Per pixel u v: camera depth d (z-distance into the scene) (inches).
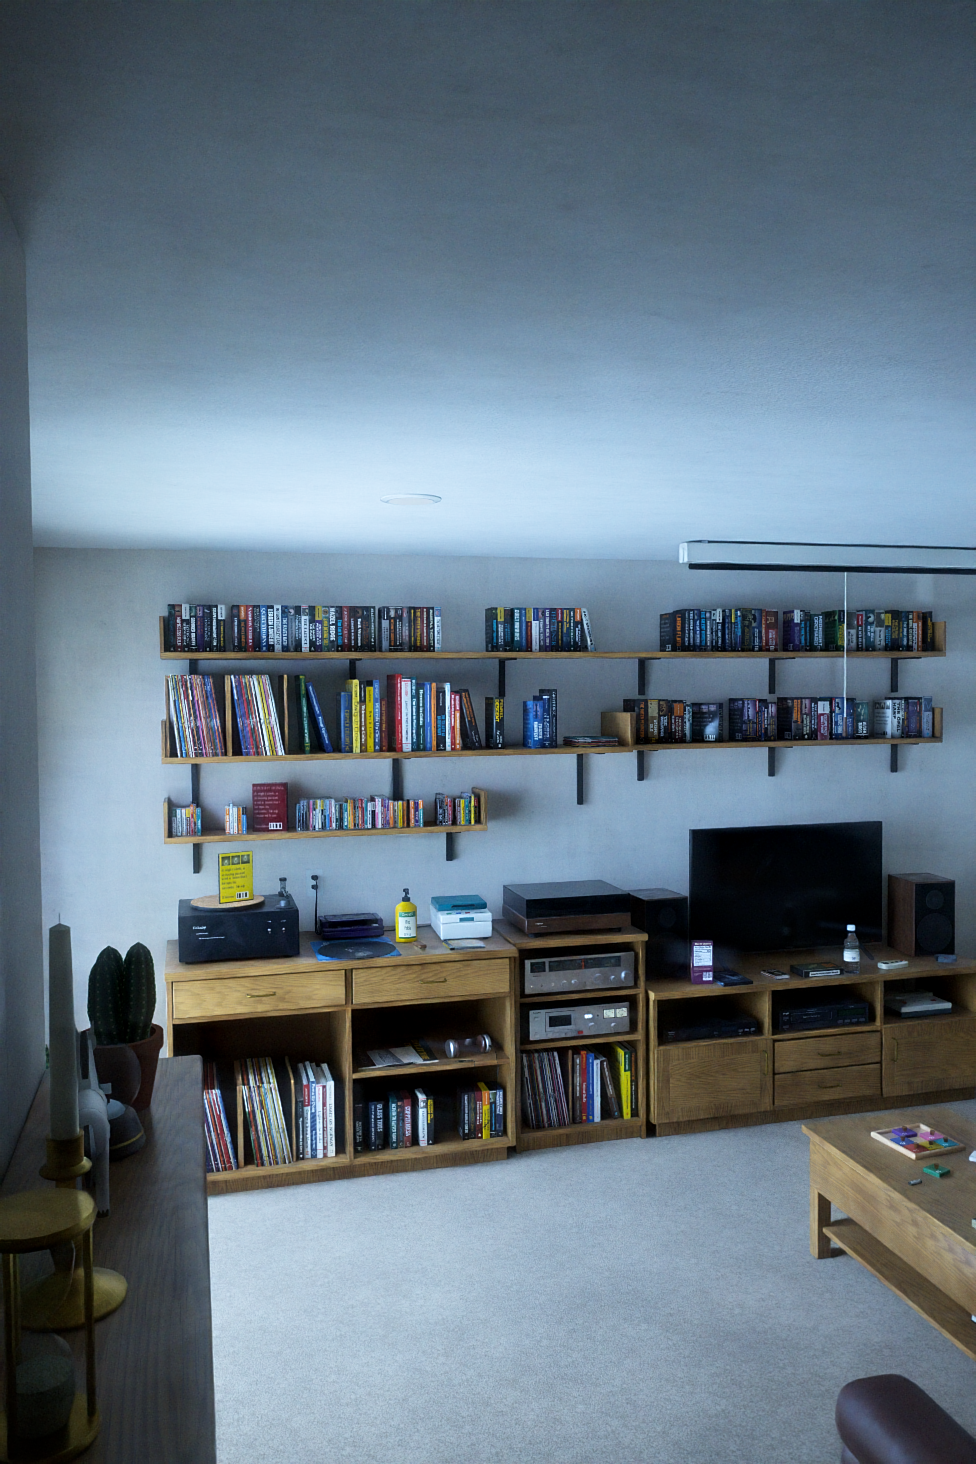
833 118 44.07
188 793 180.20
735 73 40.76
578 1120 181.34
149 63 39.76
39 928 56.81
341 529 157.08
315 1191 164.82
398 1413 114.25
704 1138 182.77
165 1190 42.95
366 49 39.01
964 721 216.89
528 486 124.62
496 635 186.03
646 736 192.95
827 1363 121.98
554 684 195.32
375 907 188.66
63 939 34.53
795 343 73.16
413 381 81.41
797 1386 118.04
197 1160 45.66
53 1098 34.62
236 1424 112.77
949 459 111.70
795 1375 119.92
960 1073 195.55
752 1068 185.15
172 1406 30.01
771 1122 188.69
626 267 59.58
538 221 53.58
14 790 49.66
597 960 180.04
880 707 207.83
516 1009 176.43
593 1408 114.75
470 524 153.39
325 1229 153.22
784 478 121.20
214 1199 162.54
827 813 209.96
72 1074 34.79
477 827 183.93
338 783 186.31
